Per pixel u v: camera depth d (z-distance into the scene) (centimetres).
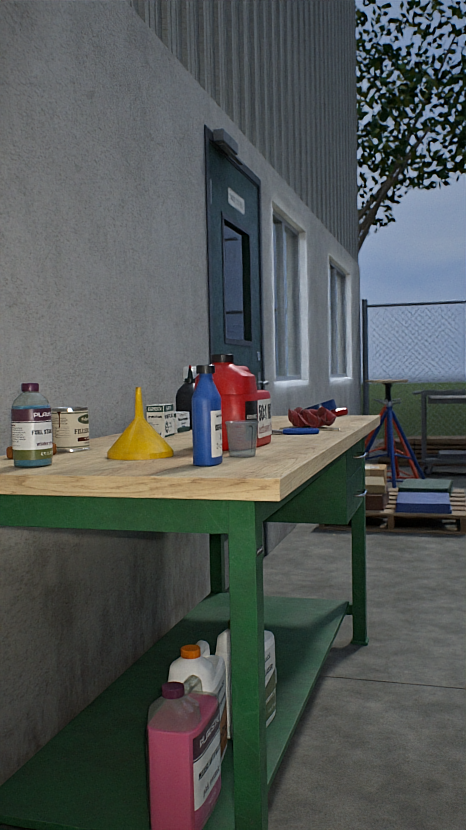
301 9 559.9
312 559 428.6
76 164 219.1
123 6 251.1
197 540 321.7
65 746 181.8
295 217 527.1
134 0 264.6
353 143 852.4
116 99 245.5
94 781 165.8
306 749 212.2
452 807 182.5
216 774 154.2
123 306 250.1
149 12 277.3
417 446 839.6
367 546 457.5
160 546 280.9
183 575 304.7
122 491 130.6
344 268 768.2
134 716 197.1
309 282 578.1
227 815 151.9
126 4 253.4
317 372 610.9
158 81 280.9
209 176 337.5
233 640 132.1
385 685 254.3
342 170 767.8
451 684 253.9
